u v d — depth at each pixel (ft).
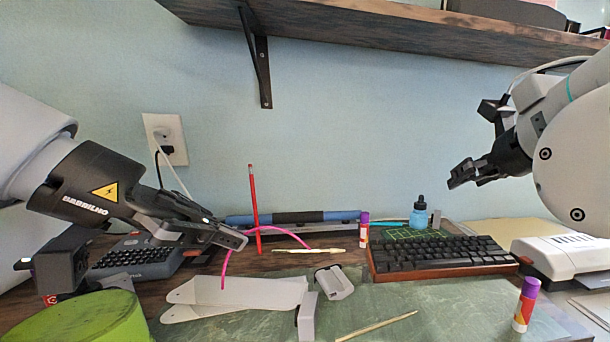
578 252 1.635
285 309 1.228
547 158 0.602
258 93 1.880
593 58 0.852
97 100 1.669
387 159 2.293
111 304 0.886
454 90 2.236
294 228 1.929
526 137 1.060
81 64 1.594
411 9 1.324
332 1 1.229
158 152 1.714
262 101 1.883
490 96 2.337
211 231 0.922
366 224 1.819
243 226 1.893
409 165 2.365
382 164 2.297
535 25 1.696
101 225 0.770
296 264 1.628
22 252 1.282
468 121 2.365
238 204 2.103
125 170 0.777
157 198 0.851
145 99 1.729
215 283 1.303
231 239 1.029
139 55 1.647
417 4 1.944
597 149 0.508
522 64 2.194
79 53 1.576
